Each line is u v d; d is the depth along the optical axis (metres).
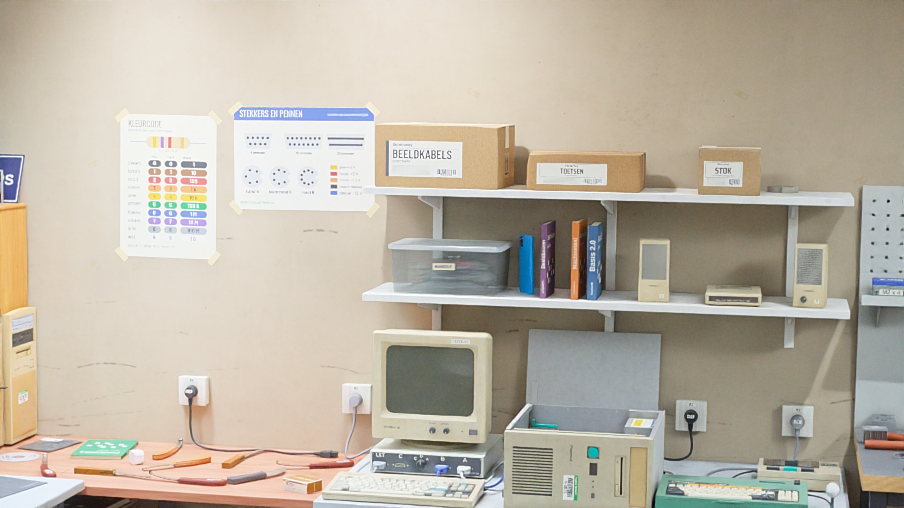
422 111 4.751
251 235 4.888
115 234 4.973
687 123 4.606
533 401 4.712
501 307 4.760
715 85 4.581
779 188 4.477
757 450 4.653
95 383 5.031
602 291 4.659
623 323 4.694
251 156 4.864
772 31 4.537
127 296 4.984
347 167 4.810
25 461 4.725
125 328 4.995
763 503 3.981
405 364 4.465
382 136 4.507
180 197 4.919
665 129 4.619
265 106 4.842
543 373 4.715
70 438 5.038
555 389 4.705
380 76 4.766
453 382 4.442
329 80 4.797
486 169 4.454
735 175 4.337
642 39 4.608
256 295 4.903
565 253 4.708
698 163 4.354
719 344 4.646
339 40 4.780
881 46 4.484
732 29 4.557
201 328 4.947
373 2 4.749
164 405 4.994
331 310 4.861
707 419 4.673
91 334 5.019
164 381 4.986
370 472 4.488
